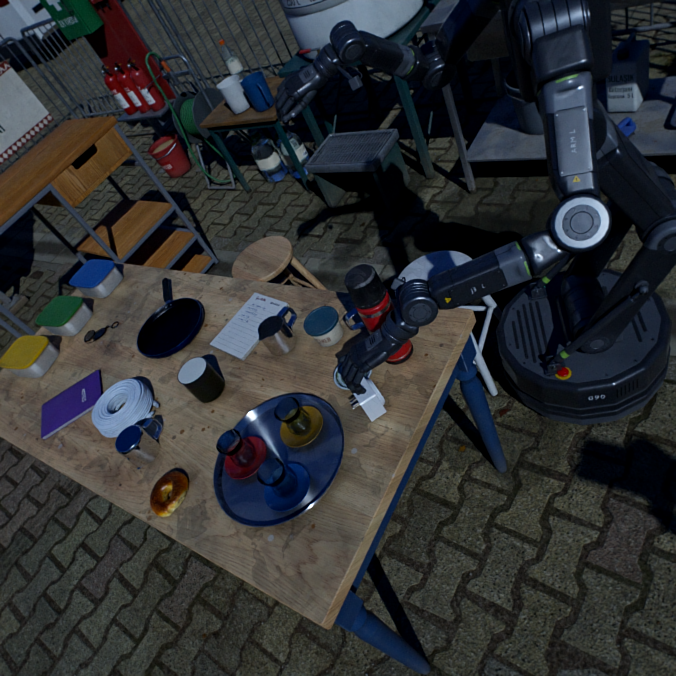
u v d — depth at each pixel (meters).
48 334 1.991
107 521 2.355
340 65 1.299
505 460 1.773
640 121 2.346
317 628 1.727
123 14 3.587
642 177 1.241
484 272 0.948
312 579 1.017
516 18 0.941
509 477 1.794
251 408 1.357
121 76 3.880
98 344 1.817
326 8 2.512
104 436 1.507
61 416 1.623
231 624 1.845
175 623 1.930
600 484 1.671
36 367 1.801
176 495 1.242
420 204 2.918
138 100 4.001
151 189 4.449
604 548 1.558
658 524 1.544
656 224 1.325
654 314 1.677
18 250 4.743
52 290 3.982
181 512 1.236
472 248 2.546
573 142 0.888
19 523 2.562
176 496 1.241
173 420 1.440
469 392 1.454
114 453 1.448
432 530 1.782
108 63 4.055
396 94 3.836
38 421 1.673
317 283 2.461
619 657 1.390
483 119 3.202
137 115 4.102
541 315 1.839
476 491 1.808
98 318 1.925
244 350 1.489
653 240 1.321
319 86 1.329
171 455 1.362
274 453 1.234
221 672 1.756
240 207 3.675
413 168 3.161
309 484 1.128
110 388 1.544
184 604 1.961
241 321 1.575
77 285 1.991
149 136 5.287
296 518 1.112
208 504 1.221
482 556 1.673
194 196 4.056
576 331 1.640
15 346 1.885
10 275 4.462
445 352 1.232
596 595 1.494
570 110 0.883
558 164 0.897
